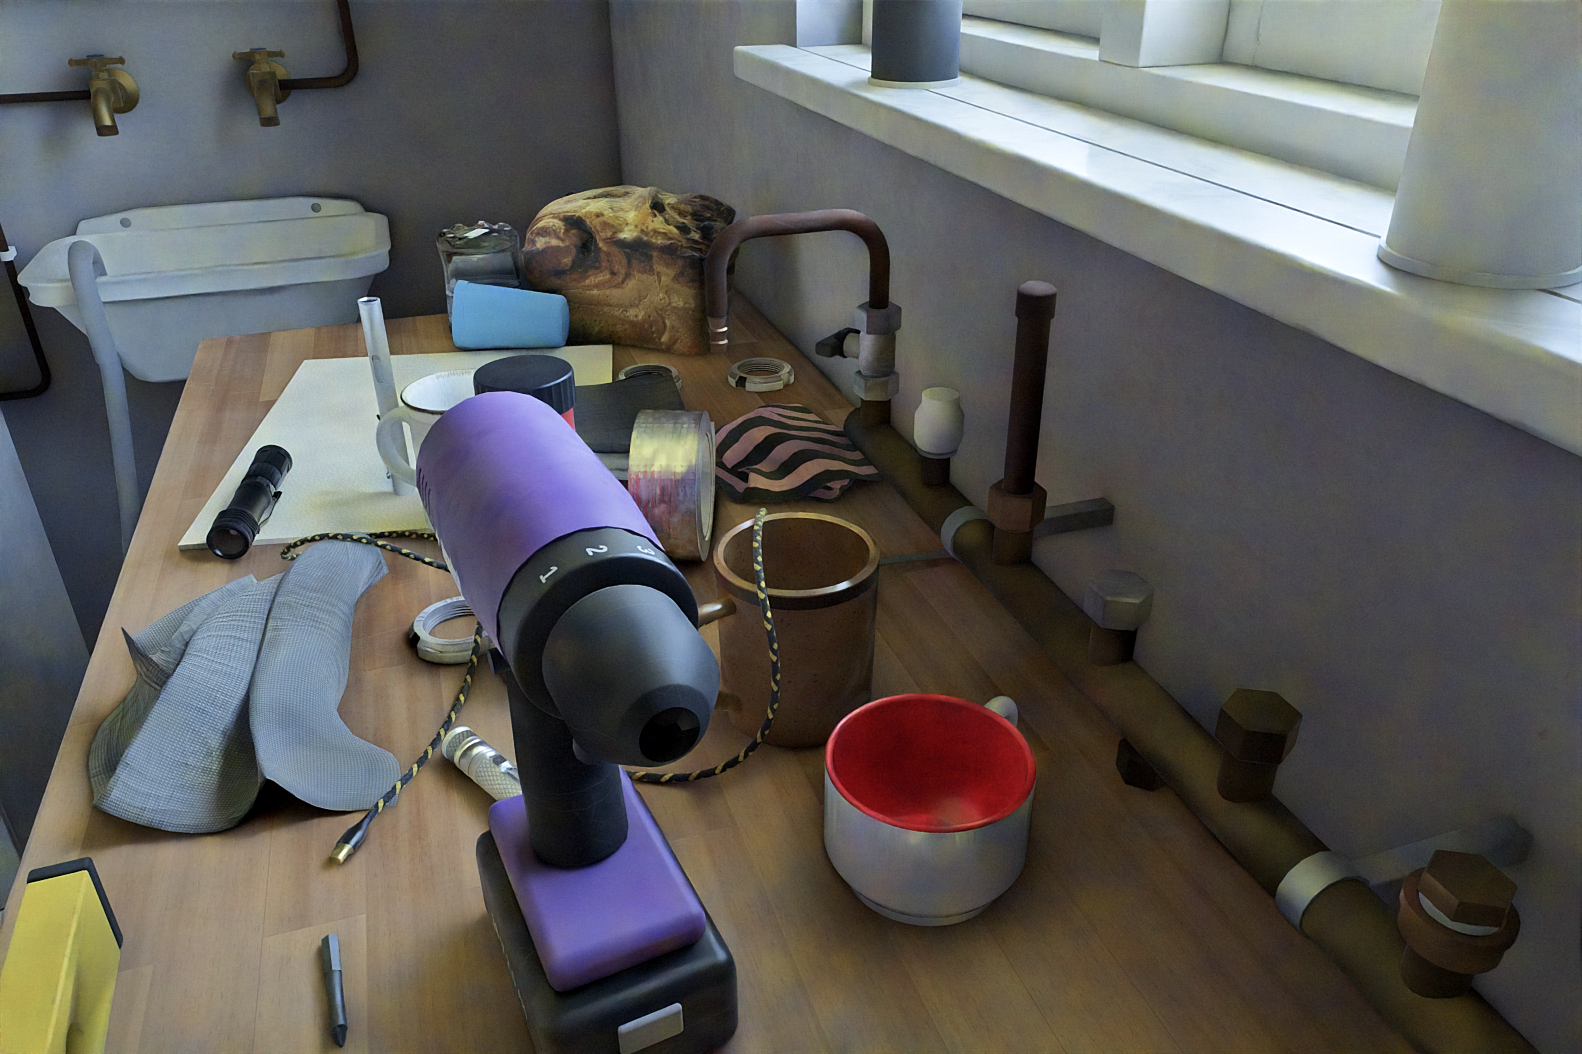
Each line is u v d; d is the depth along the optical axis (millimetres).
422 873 523
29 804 1478
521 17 1727
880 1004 459
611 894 429
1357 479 464
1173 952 480
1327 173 530
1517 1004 429
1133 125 645
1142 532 615
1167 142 600
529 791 436
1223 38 660
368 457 906
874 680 649
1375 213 463
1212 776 433
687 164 1443
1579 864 395
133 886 518
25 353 1721
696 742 306
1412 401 431
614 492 368
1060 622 526
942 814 544
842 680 580
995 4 893
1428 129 376
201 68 1628
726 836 542
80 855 535
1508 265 371
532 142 1812
